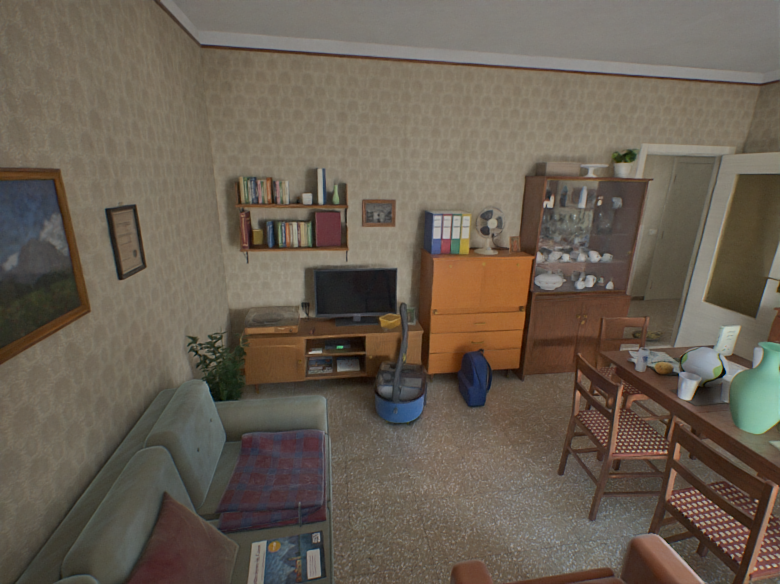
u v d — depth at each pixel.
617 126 3.614
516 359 3.650
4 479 1.062
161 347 2.081
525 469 2.590
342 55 3.071
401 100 3.247
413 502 2.310
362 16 2.566
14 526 1.091
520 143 3.513
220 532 1.434
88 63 1.506
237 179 3.218
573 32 2.771
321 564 1.463
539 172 3.457
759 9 2.345
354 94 3.176
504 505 2.301
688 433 1.614
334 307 3.460
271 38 2.969
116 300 1.653
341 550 2.005
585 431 2.296
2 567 1.047
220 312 3.240
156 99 2.115
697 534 1.636
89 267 1.472
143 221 1.920
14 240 1.110
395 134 3.317
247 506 1.686
